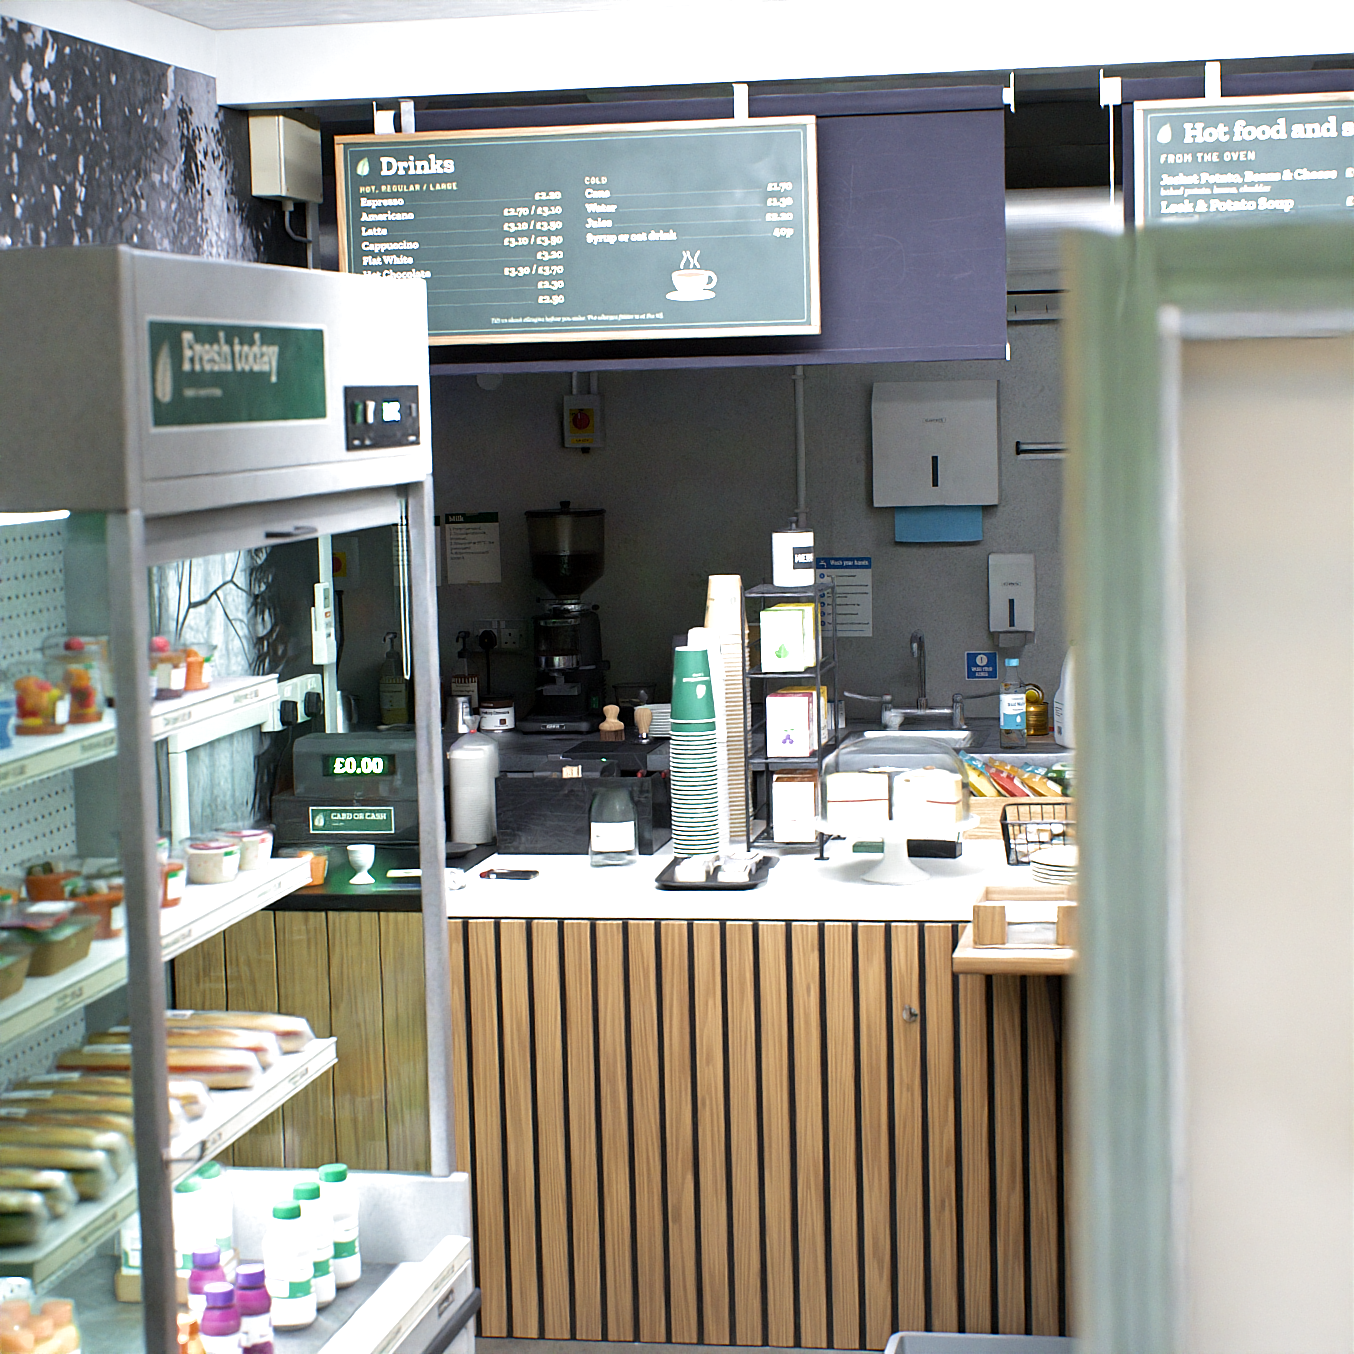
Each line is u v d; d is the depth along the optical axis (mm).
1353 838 2478
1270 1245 2526
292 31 5552
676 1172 5136
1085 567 1410
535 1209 5203
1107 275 1395
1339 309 2405
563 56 5462
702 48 5414
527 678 7922
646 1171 5145
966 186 5439
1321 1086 2504
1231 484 2465
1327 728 2472
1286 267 1388
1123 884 1432
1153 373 1395
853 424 7690
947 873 5262
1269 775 2485
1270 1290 2530
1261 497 2462
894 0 5341
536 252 5517
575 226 5499
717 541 7788
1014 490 7631
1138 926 1424
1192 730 2492
